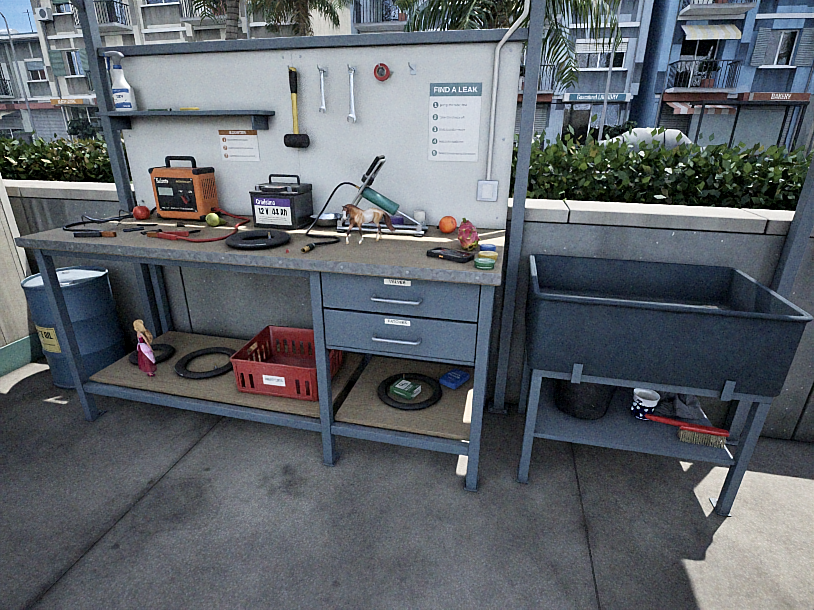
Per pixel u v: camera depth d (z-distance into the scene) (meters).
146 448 1.900
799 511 1.598
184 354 2.248
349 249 1.576
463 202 1.903
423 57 1.734
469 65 1.707
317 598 1.297
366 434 1.721
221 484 1.713
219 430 2.020
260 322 2.416
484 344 1.462
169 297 2.500
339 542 1.477
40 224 2.528
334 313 1.558
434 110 1.793
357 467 1.808
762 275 1.761
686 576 1.364
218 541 1.474
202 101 2.007
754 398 1.410
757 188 2.226
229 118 2.007
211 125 2.039
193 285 2.431
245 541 1.476
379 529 1.527
